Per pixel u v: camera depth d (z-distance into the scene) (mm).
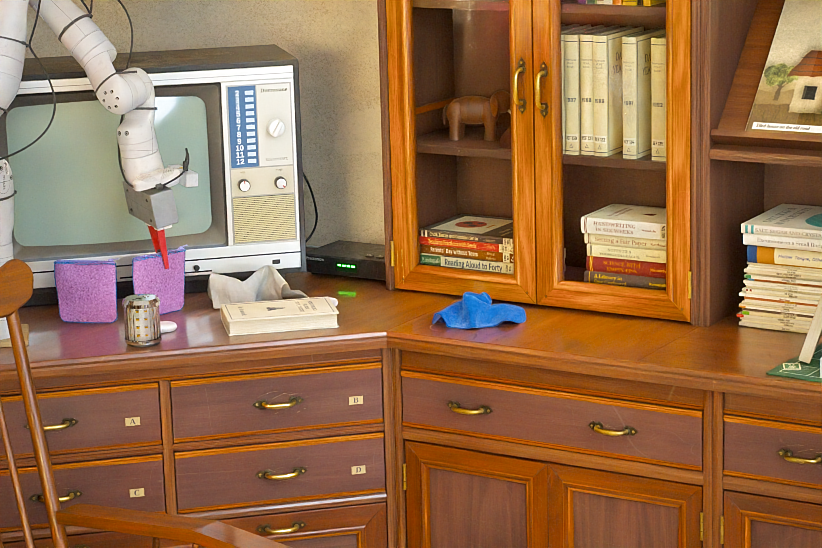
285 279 4323
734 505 3641
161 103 4119
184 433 3882
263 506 3951
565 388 3769
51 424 3819
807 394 3488
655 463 3703
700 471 3665
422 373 3918
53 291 4134
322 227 4588
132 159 3938
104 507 3535
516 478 3857
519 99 3965
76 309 4006
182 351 3815
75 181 4103
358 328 3922
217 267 4198
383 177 4160
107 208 4130
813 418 3537
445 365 3895
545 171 3971
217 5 4609
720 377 3565
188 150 4152
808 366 3580
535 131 3965
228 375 3882
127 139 3925
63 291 4004
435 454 3941
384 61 4103
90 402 3828
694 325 3874
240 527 3947
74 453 3845
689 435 3658
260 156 4170
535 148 3972
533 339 3811
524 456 3843
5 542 3852
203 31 4643
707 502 3664
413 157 4121
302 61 4525
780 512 3599
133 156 3935
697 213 3827
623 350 3722
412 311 4035
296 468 3945
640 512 3749
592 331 3854
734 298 3952
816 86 3749
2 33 3850
